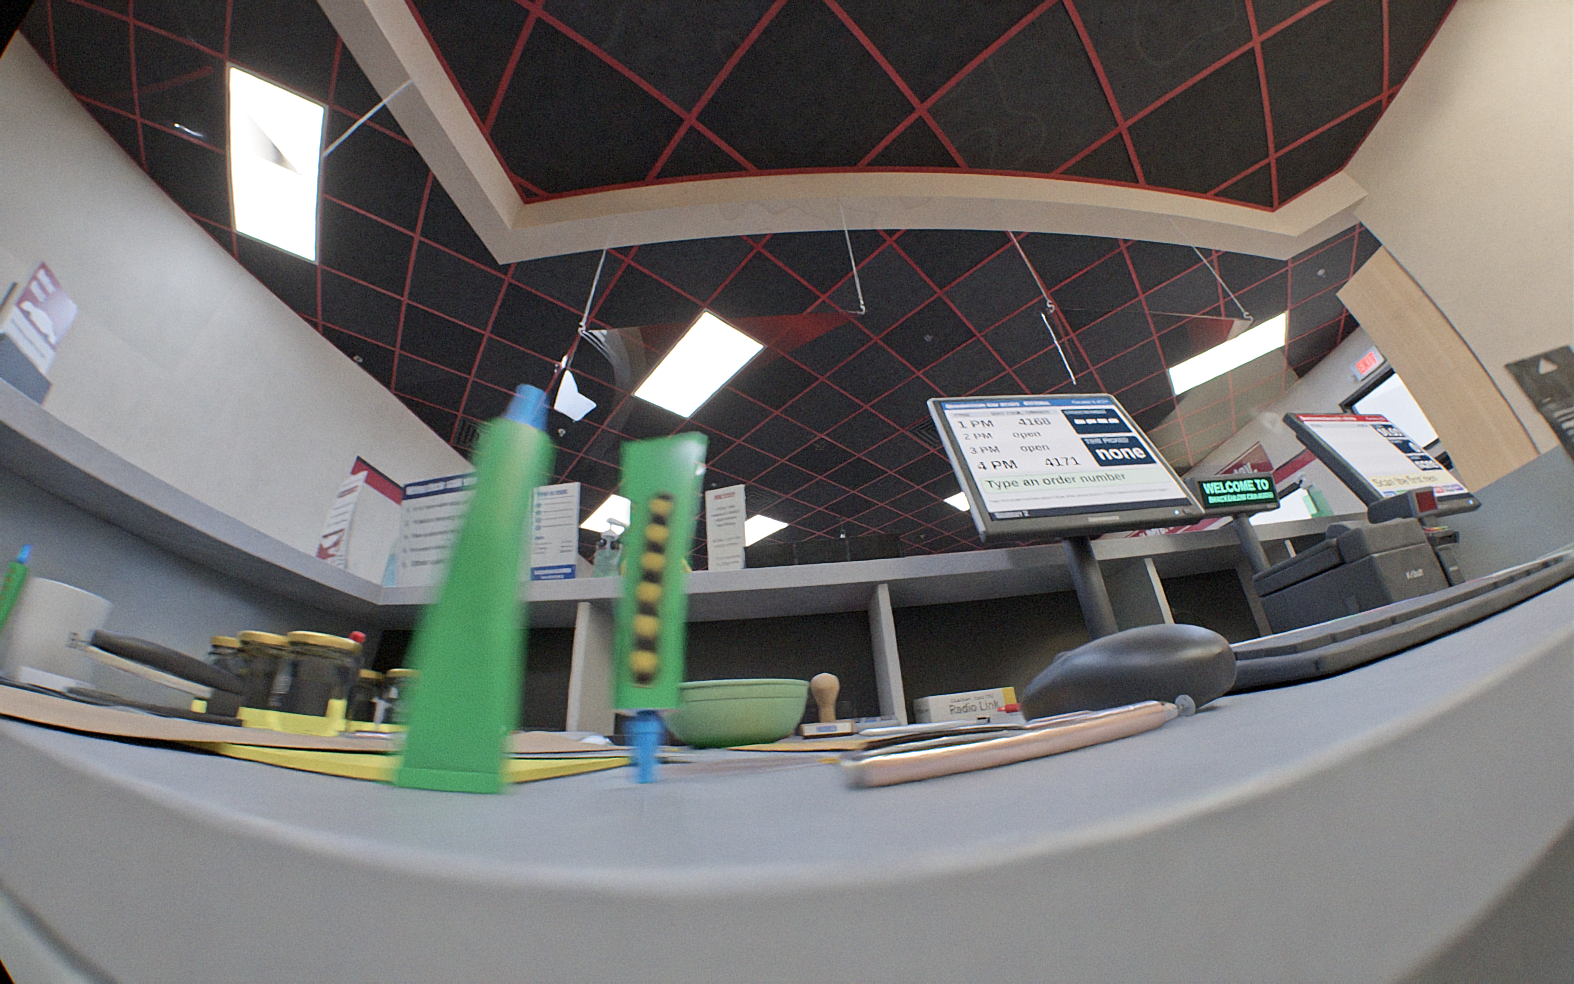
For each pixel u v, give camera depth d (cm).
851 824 6.4
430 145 121.8
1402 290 136.1
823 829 6.2
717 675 89.2
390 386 343.4
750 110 145.2
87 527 35.0
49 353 28.3
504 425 13.6
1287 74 118.7
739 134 152.6
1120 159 161.4
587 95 133.2
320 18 123.6
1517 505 59.0
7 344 20.9
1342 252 266.8
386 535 341.2
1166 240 175.4
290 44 127.2
